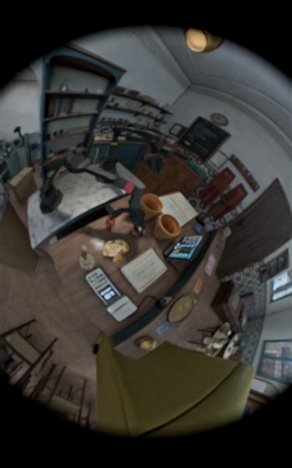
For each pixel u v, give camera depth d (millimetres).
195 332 1067
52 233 396
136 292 466
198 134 953
